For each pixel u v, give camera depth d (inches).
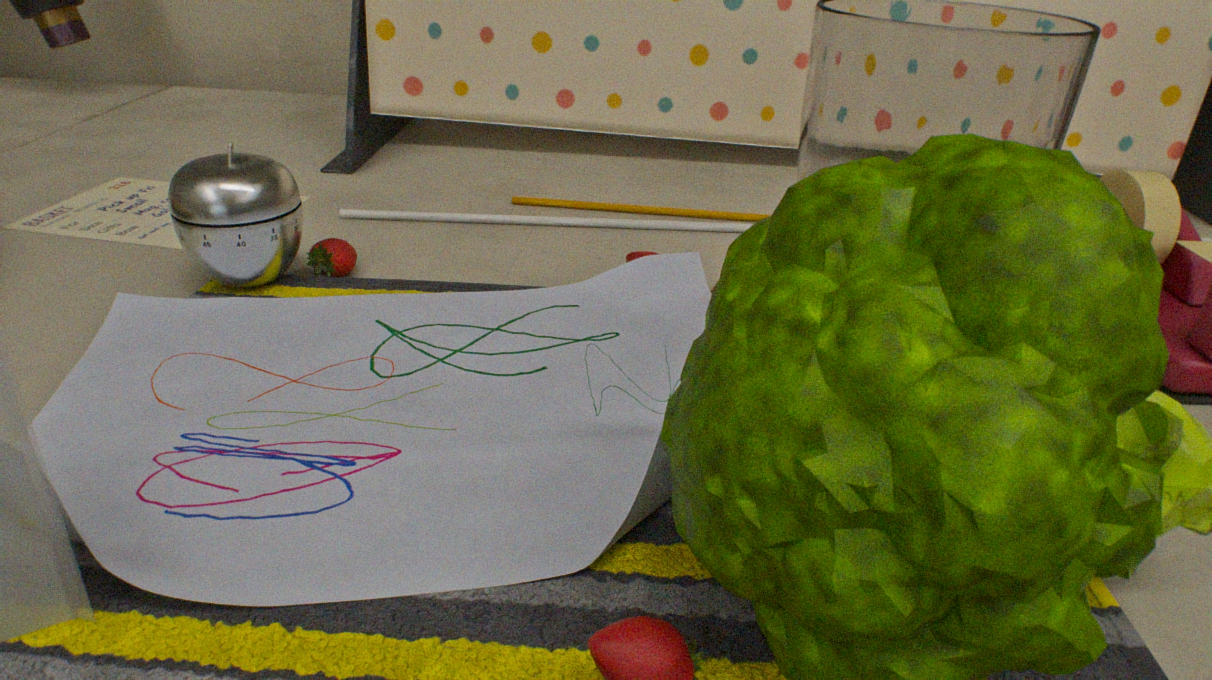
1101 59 22.29
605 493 11.34
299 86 34.13
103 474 11.12
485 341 14.99
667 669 7.86
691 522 7.99
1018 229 6.19
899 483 6.27
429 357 14.39
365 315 15.69
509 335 15.24
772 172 26.08
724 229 21.02
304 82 34.04
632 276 16.83
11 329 15.00
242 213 15.08
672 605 9.62
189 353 14.11
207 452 11.69
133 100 30.75
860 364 6.35
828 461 6.50
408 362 14.21
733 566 7.58
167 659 8.61
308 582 9.63
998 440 5.85
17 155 24.16
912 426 6.24
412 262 18.52
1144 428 8.92
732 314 7.63
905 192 7.14
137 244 18.72
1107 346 5.97
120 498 10.76
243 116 29.27
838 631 6.81
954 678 7.00
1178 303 16.38
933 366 6.23
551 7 22.41
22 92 31.06
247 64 33.80
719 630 9.32
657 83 23.14
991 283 6.25
